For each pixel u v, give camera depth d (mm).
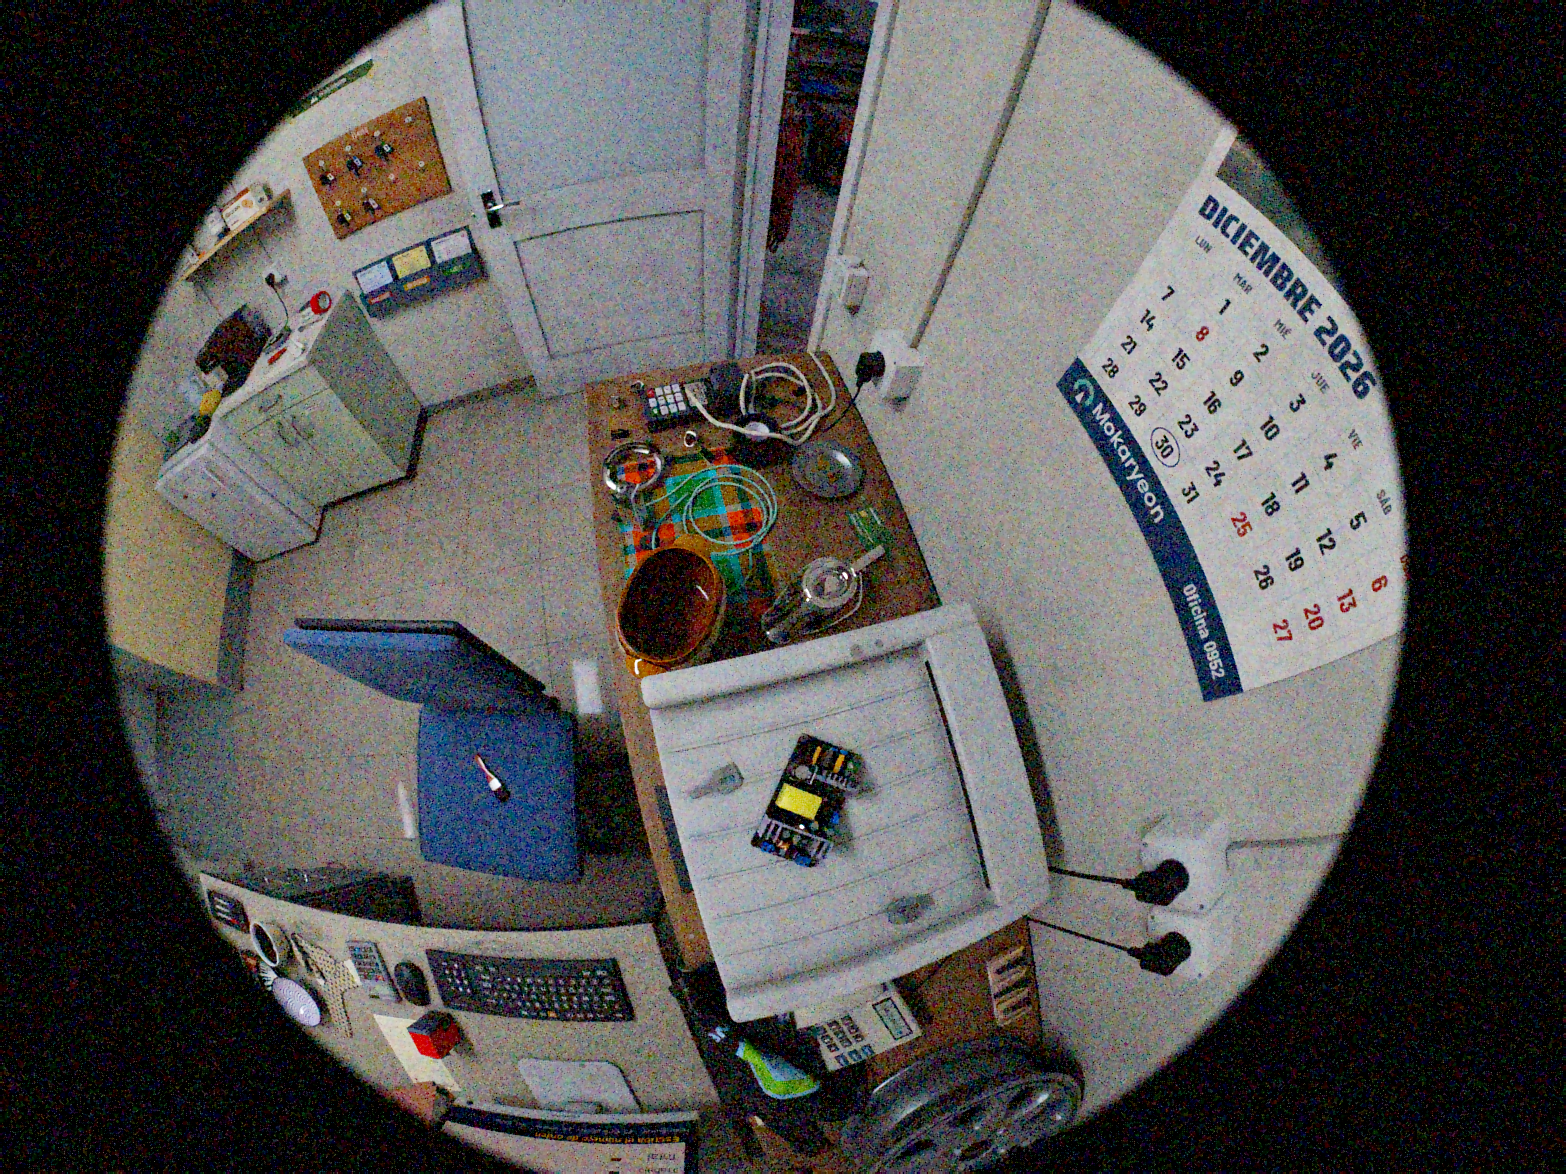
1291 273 97
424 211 992
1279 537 168
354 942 456
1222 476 211
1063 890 415
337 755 1214
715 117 956
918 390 621
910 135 406
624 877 1211
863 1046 364
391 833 1139
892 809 390
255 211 509
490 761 918
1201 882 186
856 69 2908
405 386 1635
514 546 1640
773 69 835
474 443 1825
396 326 1363
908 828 383
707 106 913
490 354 1715
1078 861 395
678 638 605
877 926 340
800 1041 362
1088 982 322
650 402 749
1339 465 109
